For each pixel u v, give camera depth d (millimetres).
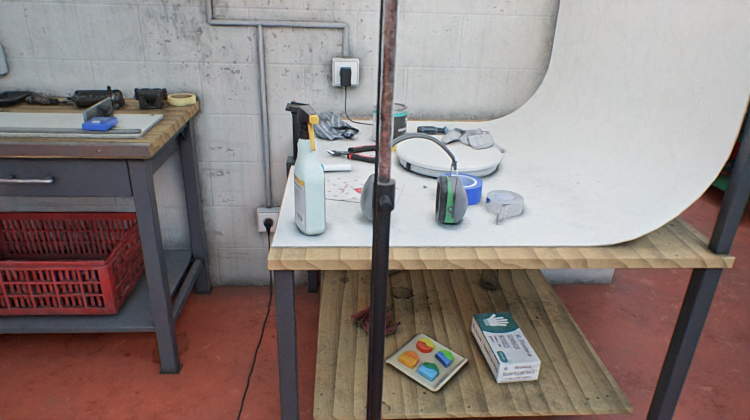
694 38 1205
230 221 2278
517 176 1546
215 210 2253
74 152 1507
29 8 1896
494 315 1695
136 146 1511
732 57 1088
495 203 1289
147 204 1618
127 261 1949
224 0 1924
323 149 1723
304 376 1889
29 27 1922
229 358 1964
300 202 1142
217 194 2225
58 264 1757
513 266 1112
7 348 1978
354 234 1175
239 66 2021
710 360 2036
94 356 1952
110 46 1964
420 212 1293
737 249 2892
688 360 1259
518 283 2003
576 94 1771
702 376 1952
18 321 1809
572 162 1554
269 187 2207
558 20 1952
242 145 2146
